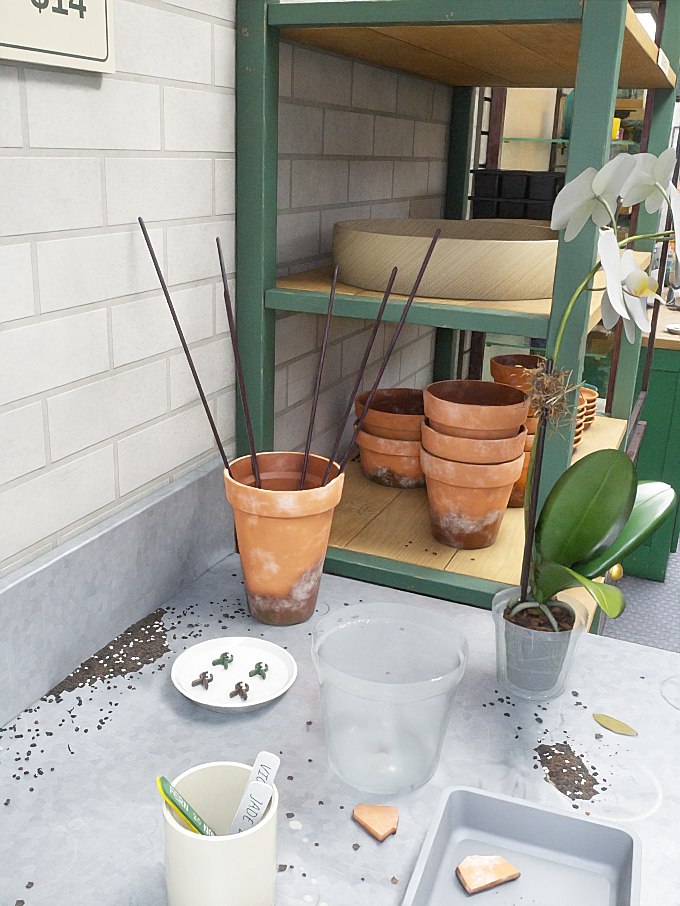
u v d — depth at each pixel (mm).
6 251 788
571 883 687
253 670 922
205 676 918
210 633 1031
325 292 1158
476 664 987
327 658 989
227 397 1201
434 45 1200
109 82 878
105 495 981
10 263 794
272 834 625
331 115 1362
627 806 777
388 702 913
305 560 1018
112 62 856
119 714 878
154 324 1016
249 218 1135
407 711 900
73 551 909
